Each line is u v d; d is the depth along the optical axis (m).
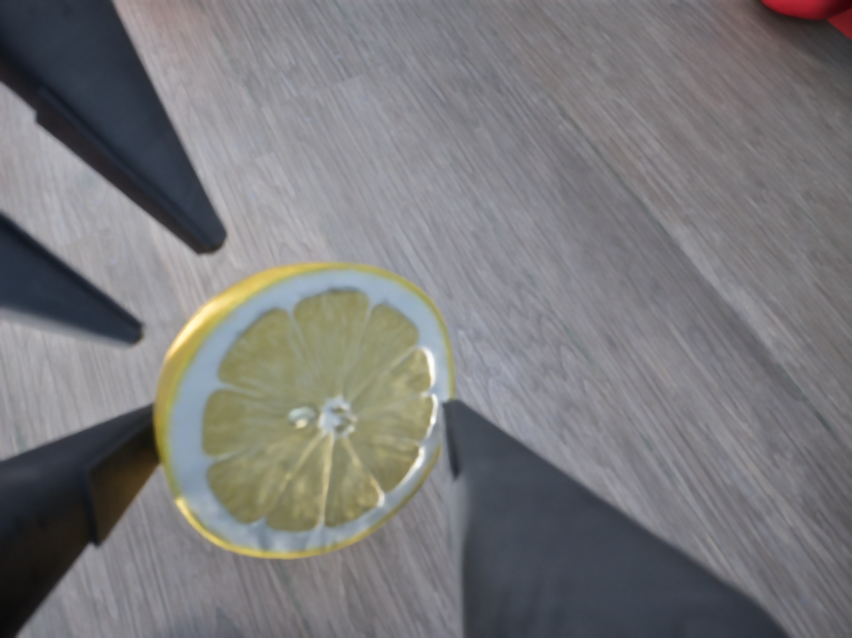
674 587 0.060
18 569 0.077
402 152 0.289
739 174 0.292
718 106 0.313
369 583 0.201
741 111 0.312
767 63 0.331
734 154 0.298
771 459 0.226
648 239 0.271
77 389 0.228
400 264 0.260
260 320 0.102
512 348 0.244
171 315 0.244
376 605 0.198
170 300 0.247
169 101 0.299
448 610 0.198
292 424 0.109
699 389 0.239
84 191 0.271
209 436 0.101
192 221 0.103
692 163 0.294
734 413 0.234
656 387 0.238
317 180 0.279
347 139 0.292
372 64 0.317
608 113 0.307
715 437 0.230
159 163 0.099
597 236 0.271
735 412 0.235
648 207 0.280
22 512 0.080
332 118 0.298
